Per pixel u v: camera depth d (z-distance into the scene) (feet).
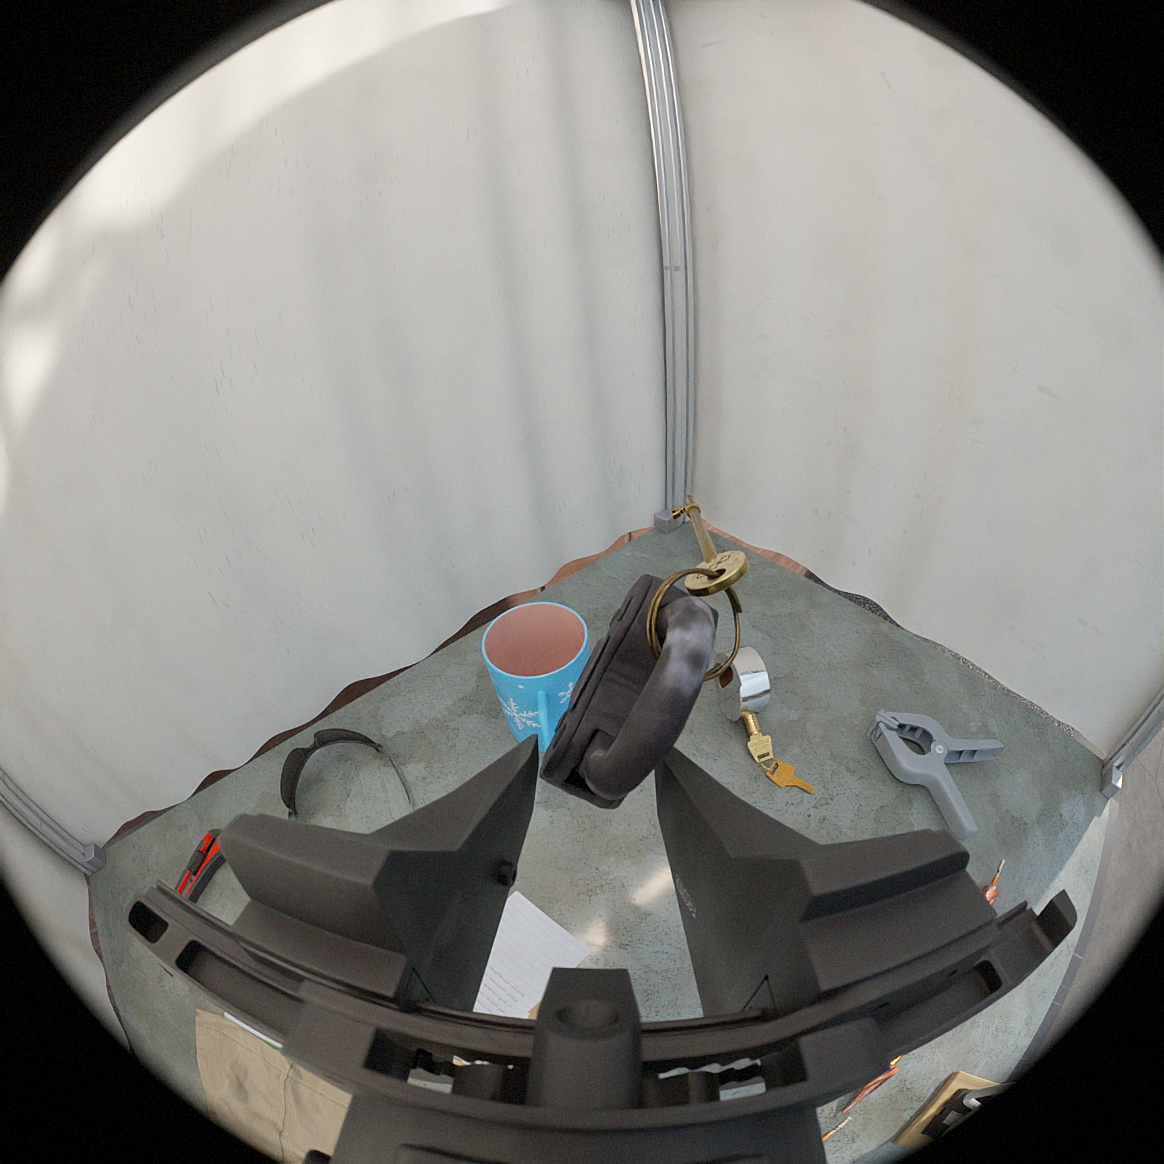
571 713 0.417
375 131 0.752
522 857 1.127
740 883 0.184
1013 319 0.782
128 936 0.555
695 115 1.158
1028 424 0.924
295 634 1.414
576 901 1.013
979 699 1.307
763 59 0.741
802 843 0.201
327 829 0.168
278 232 0.752
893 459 1.467
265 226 0.717
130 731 0.941
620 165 1.298
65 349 0.429
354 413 1.207
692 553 2.239
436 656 1.799
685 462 2.253
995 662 1.348
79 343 0.457
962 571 1.370
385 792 1.298
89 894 0.935
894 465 1.478
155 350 0.686
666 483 2.376
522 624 1.450
